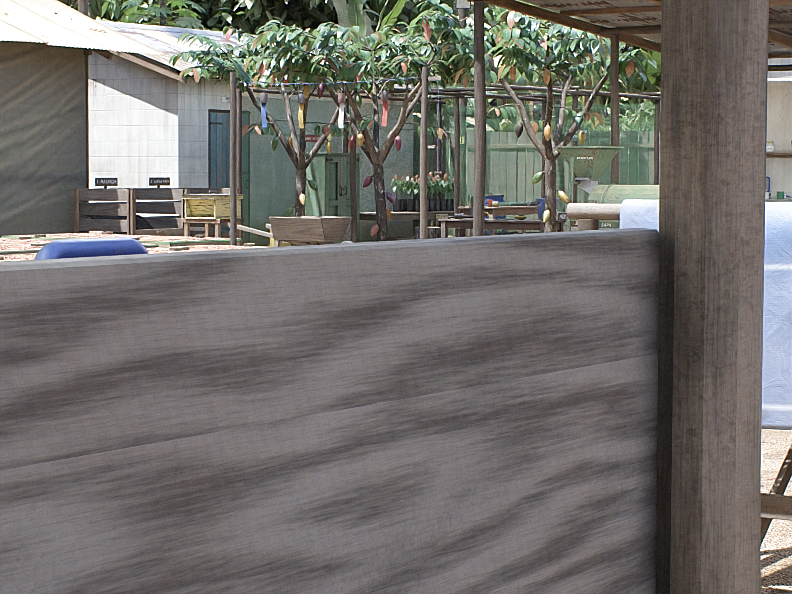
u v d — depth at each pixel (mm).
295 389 1314
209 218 23423
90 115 29202
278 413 1299
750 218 1750
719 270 1743
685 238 1752
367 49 24543
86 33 25169
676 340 1762
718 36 1729
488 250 1519
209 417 1237
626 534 1741
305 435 1325
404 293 1421
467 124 31328
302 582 1329
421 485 1451
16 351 1091
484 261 1515
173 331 1204
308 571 1334
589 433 1673
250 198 29765
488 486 1534
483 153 17022
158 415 1196
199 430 1230
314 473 1336
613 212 5471
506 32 20957
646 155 29594
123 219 24985
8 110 23859
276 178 28074
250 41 24601
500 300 1538
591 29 19245
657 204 5392
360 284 1374
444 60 23173
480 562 1528
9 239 21258
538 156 30634
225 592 1258
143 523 1188
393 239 29725
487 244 1518
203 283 1227
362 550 1389
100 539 1156
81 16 26110
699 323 1748
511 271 1551
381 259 1395
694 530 1762
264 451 1287
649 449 1773
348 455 1369
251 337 1271
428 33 22093
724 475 1756
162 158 28465
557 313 1617
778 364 5192
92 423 1146
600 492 1695
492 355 1531
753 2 1736
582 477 1666
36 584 1112
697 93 1738
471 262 1499
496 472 1543
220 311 1243
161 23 35754
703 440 1753
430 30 22105
